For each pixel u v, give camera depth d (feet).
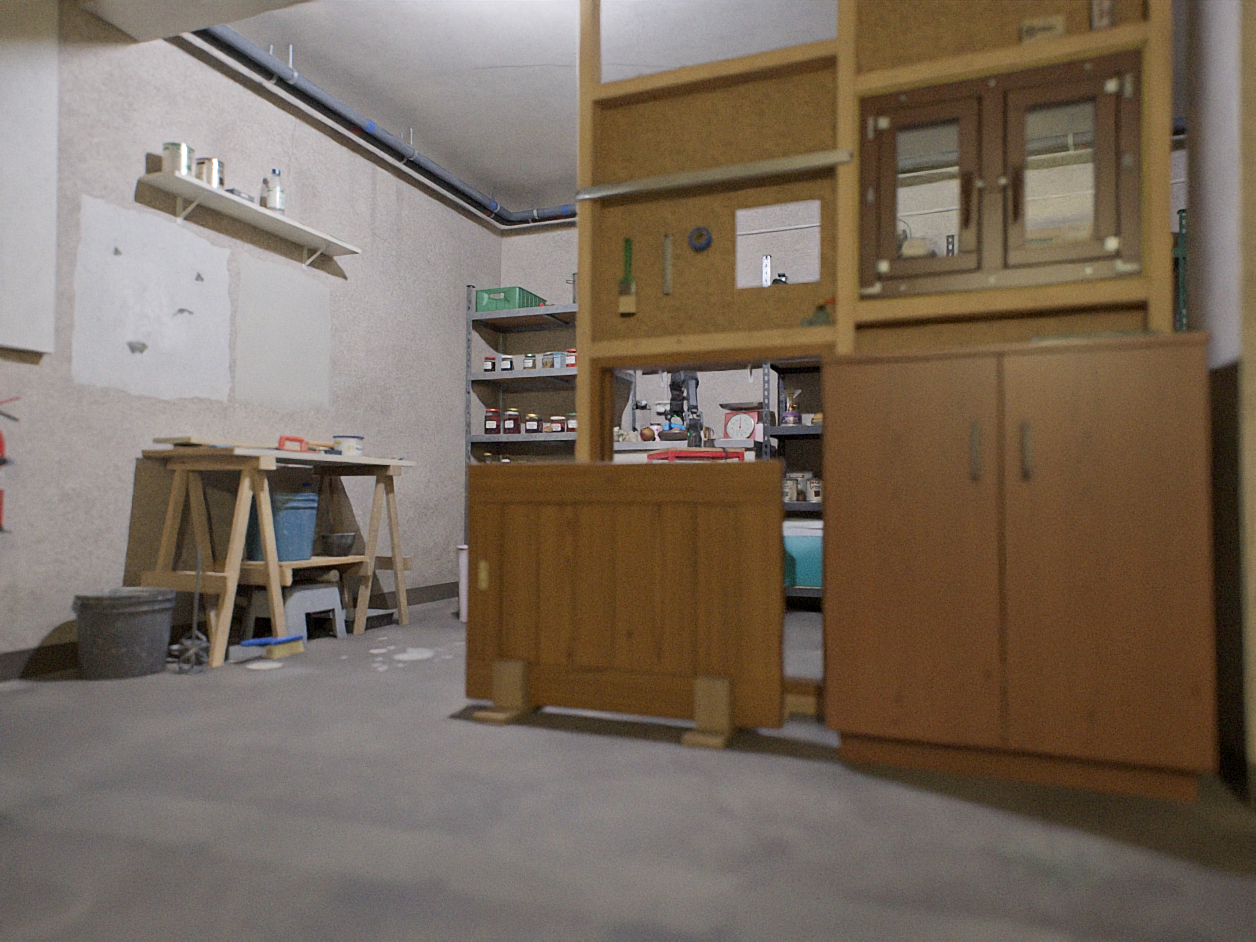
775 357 7.396
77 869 4.173
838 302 7.232
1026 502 5.395
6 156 8.369
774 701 6.418
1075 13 6.860
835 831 4.641
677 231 8.025
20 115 8.499
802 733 6.594
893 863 4.242
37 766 5.778
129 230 9.696
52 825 4.726
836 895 3.892
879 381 5.743
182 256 10.337
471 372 16.047
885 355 5.728
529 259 17.259
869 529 5.737
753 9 10.234
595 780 5.454
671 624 6.755
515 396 17.279
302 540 10.576
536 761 5.847
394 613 13.533
